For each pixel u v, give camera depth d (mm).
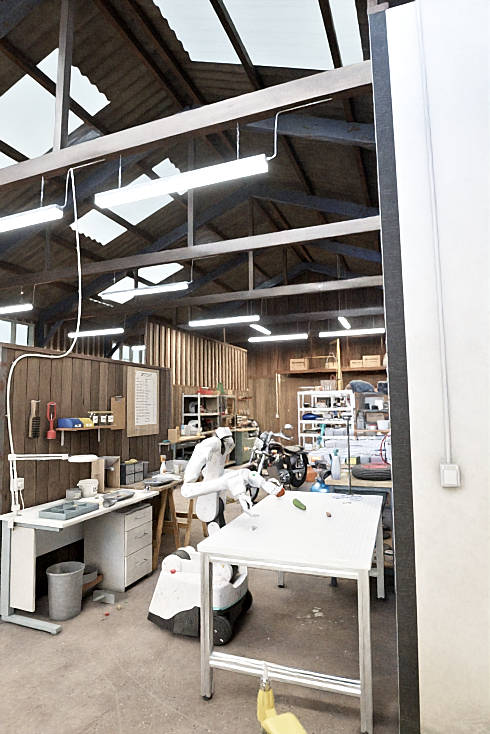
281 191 8652
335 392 9278
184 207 8902
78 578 3054
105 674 2354
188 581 2753
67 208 7327
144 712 2050
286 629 2836
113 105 6224
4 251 7737
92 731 1920
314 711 2046
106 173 7003
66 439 3680
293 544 2204
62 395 3662
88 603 3238
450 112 1950
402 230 1985
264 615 3035
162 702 2123
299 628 2846
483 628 1726
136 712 2049
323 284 8180
